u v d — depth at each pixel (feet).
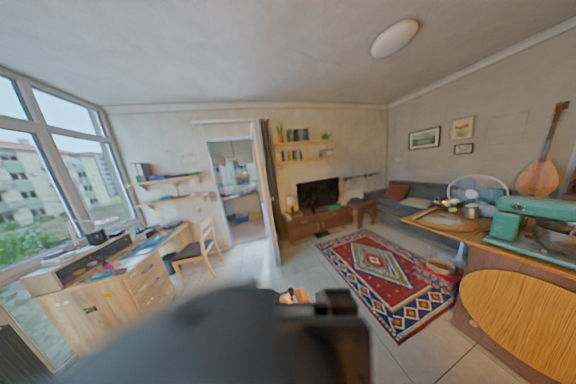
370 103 8.775
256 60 4.137
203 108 6.316
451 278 3.871
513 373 2.316
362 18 3.171
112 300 3.290
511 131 4.958
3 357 2.158
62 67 3.258
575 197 3.534
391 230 7.764
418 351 2.830
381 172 10.477
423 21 3.369
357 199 8.901
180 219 6.918
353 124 8.963
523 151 4.788
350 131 8.989
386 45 3.841
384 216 8.466
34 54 2.829
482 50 4.623
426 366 2.598
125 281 3.314
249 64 4.263
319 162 8.712
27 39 2.531
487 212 3.466
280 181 8.174
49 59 3.001
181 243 6.942
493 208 3.458
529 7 3.168
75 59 3.123
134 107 5.466
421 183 7.834
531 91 4.417
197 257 5.517
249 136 7.213
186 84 4.739
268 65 4.422
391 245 6.456
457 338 2.921
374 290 4.378
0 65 2.912
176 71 4.074
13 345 2.282
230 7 2.631
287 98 6.909
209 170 6.932
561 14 3.412
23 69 3.110
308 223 7.802
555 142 4.186
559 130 4.089
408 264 5.192
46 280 2.819
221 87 5.241
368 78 5.842
